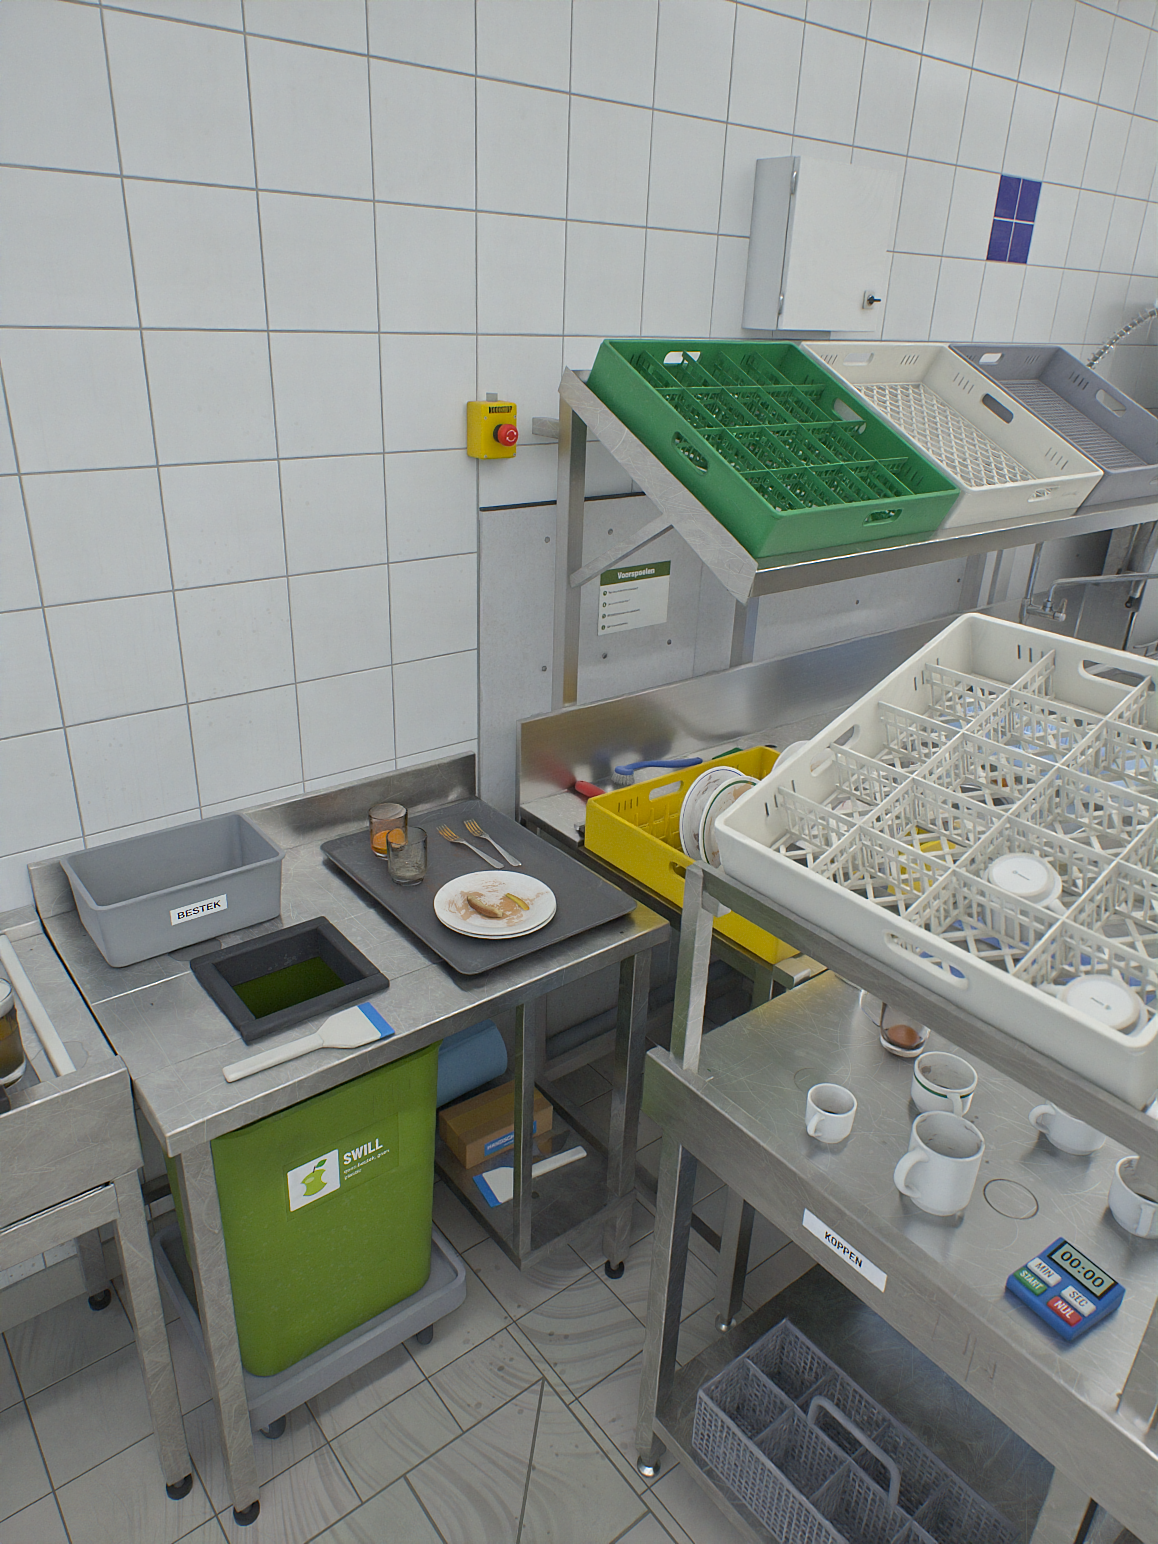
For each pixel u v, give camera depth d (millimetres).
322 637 1936
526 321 1975
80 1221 1433
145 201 1520
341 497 1865
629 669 2443
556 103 1863
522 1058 1746
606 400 1841
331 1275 1764
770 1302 1940
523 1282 2158
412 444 1915
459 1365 1986
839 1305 1940
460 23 1711
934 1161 1212
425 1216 1865
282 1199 1625
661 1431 1723
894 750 1357
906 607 3065
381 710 2070
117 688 1734
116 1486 1763
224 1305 1517
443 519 2010
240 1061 1444
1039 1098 1442
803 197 2139
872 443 2003
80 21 1401
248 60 1541
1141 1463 978
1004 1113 1412
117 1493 1753
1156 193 3161
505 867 1974
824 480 1847
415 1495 1771
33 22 1371
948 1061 1431
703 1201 2372
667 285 2150
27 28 1369
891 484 1991
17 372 1494
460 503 2021
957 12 2395
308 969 1987
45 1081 1410
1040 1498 1635
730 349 2009
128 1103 1423
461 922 1760
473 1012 1602
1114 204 3044
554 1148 2184
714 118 2082
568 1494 1780
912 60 2359
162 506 1682
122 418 1599
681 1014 1403
